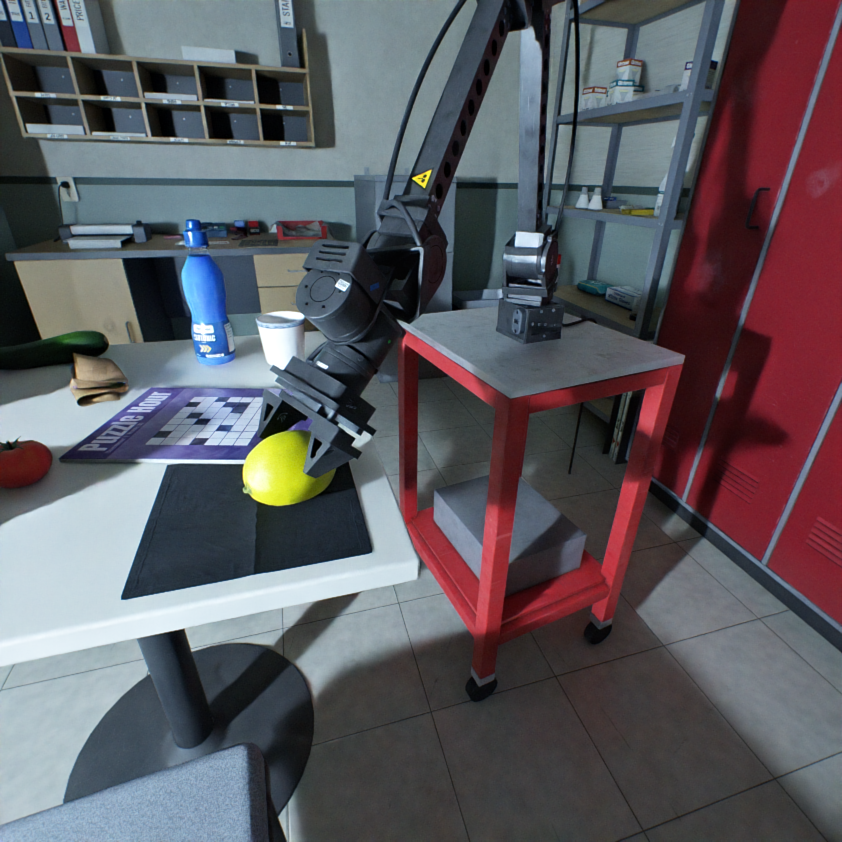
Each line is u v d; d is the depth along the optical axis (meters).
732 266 1.317
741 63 1.228
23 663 1.117
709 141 1.342
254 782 0.492
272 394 0.494
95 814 0.462
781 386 1.222
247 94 2.432
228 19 2.293
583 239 2.675
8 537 0.434
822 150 1.071
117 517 0.461
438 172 0.497
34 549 0.420
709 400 1.441
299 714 1.010
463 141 0.526
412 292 0.459
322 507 0.478
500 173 2.962
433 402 2.444
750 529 1.356
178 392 0.711
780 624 1.247
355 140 2.664
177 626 0.374
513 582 1.025
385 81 2.581
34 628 0.348
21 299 2.438
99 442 0.575
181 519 0.458
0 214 2.340
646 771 0.932
